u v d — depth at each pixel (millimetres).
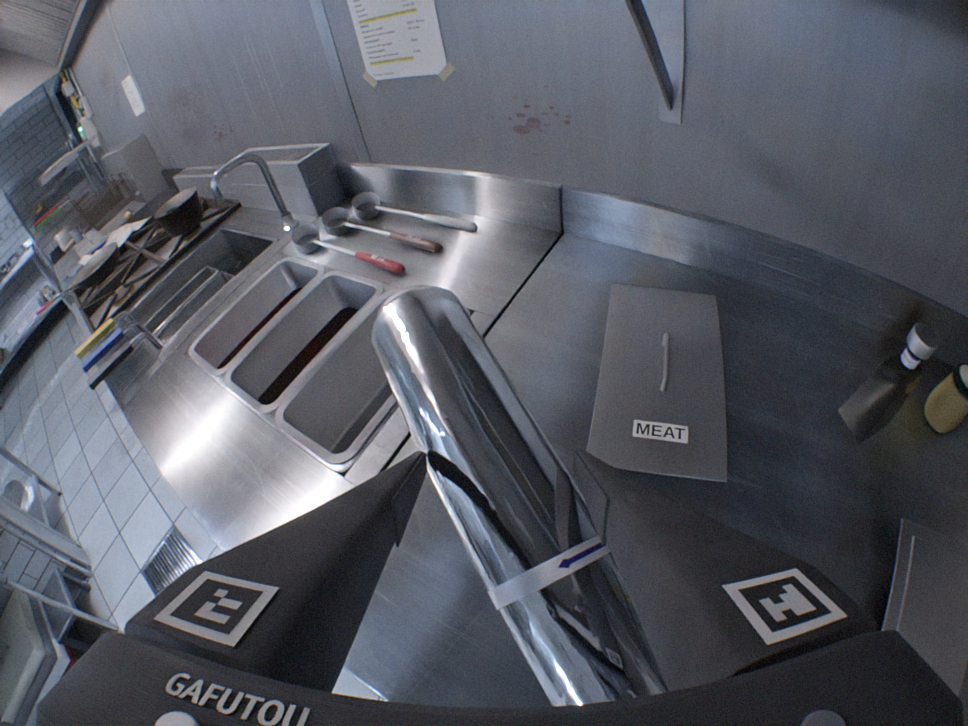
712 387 528
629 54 497
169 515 1500
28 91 1217
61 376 2394
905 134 329
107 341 777
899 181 378
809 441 456
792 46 356
